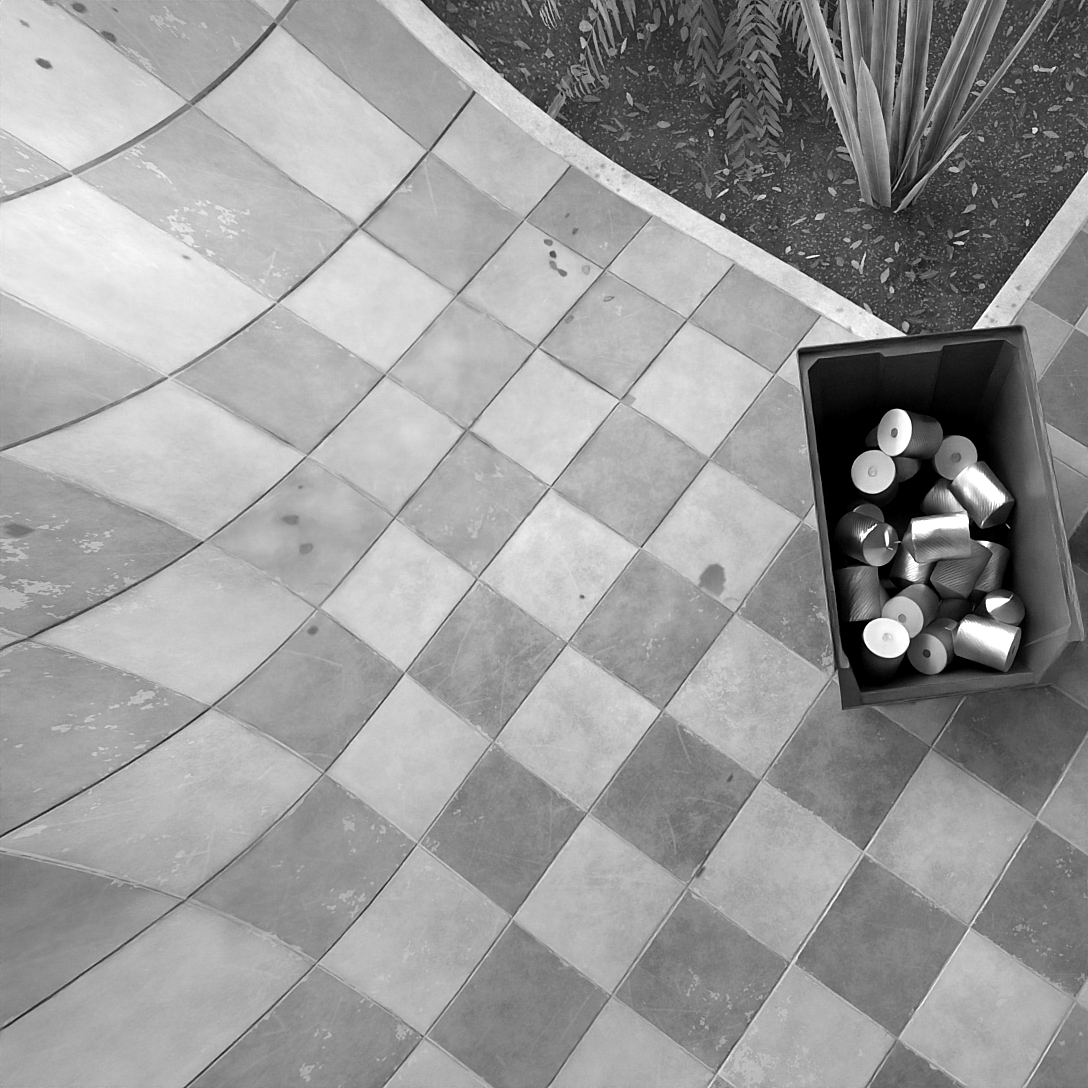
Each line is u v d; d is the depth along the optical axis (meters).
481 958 1.047
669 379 1.229
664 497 1.188
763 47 1.447
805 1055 1.024
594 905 1.063
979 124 1.424
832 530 1.171
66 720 1.117
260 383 1.223
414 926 1.056
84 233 1.256
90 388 1.212
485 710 1.119
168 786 1.097
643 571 1.163
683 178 1.397
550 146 1.321
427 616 1.148
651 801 1.093
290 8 1.340
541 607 1.151
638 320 1.252
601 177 1.310
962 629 1.012
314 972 1.046
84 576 1.157
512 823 1.086
